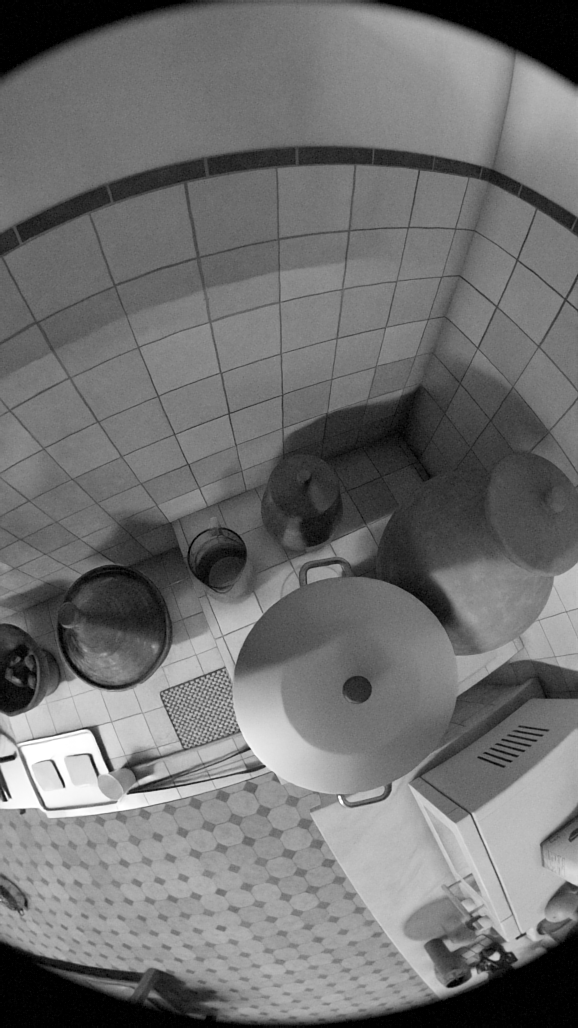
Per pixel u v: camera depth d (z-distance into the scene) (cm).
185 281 36.4
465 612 44.2
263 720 36.7
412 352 66.1
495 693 81.0
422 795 50.4
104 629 59.8
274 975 69.3
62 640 68.0
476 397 62.0
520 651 73.0
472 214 37.9
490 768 46.5
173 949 77.9
